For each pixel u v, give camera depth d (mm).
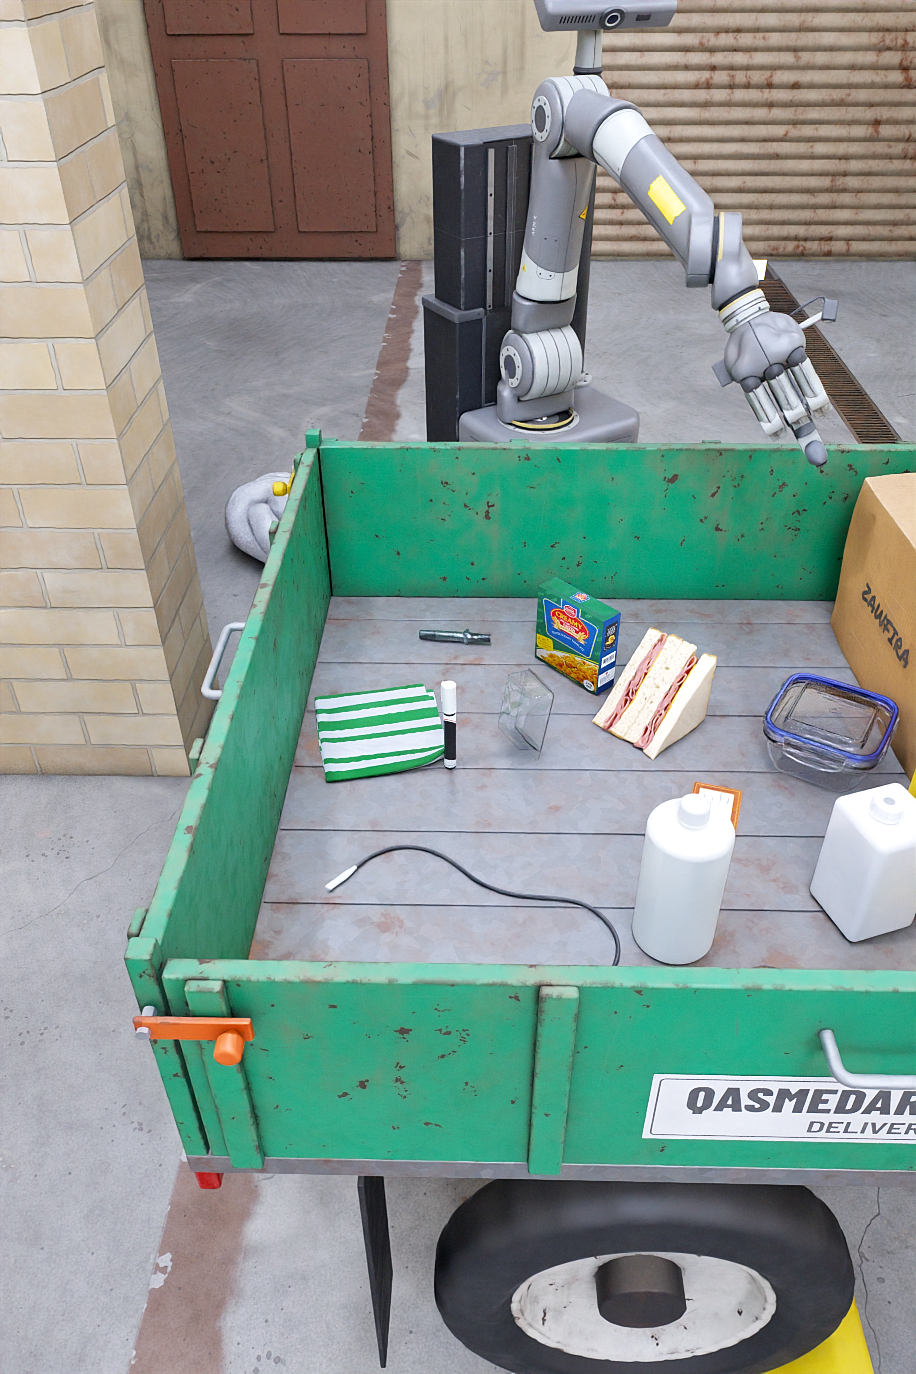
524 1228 1057
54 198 1528
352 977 803
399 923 1190
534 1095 873
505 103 4947
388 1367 1329
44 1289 1406
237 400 3893
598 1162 955
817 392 1295
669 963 1136
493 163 1684
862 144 5013
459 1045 849
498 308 1832
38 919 1916
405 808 1340
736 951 1156
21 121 1467
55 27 1490
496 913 1201
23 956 1849
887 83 4847
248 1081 888
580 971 807
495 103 4948
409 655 1605
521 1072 870
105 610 1968
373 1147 949
